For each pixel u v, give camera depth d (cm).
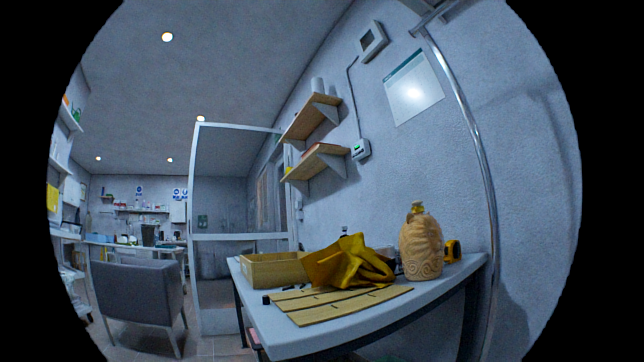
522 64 31.6
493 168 50.5
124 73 129.5
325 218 153.7
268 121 296.0
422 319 70.8
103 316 68.3
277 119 285.9
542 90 27.1
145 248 214.2
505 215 46.0
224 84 202.7
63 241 143.2
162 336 117.3
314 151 122.9
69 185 205.6
